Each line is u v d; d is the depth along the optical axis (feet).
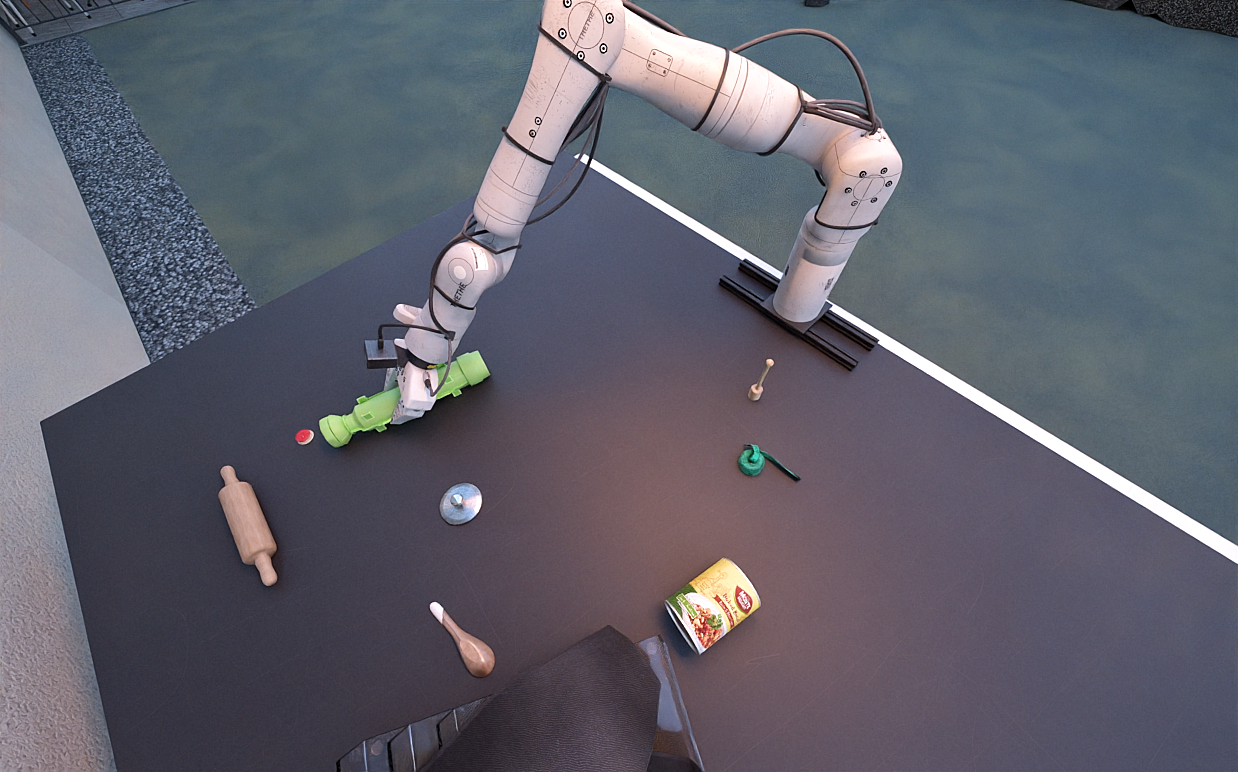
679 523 2.213
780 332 2.839
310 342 2.927
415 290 3.153
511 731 1.488
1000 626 1.929
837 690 1.827
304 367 2.817
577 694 1.526
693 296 3.032
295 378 2.773
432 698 1.859
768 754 1.725
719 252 3.257
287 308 3.100
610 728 1.438
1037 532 2.133
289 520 2.288
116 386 2.787
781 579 2.059
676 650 1.922
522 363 2.776
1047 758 1.691
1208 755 1.681
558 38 1.489
